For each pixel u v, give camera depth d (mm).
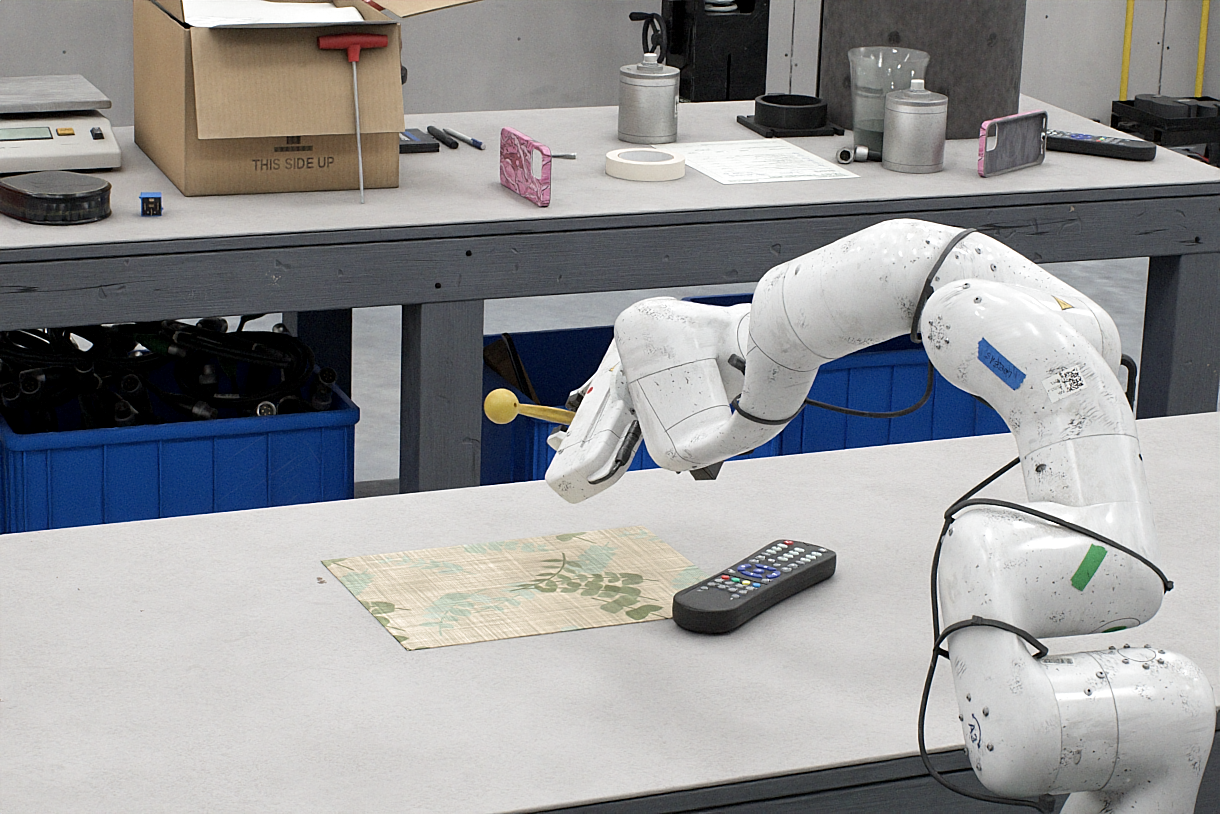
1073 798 2086
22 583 2554
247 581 2579
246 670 2381
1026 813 2335
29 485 4024
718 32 7615
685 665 2425
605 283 4037
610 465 2515
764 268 4121
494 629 2485
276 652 2421
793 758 2249
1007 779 1998
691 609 2485
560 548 2687
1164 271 4420
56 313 3764
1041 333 2089
